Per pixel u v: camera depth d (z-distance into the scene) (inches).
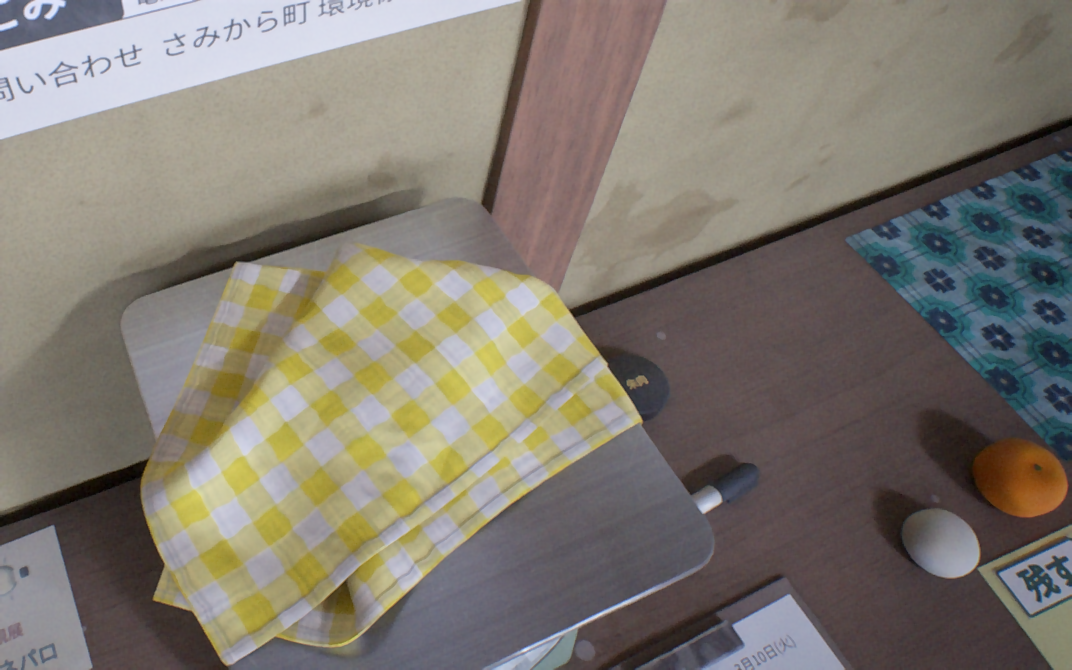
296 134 20.43
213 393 18.86
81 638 25.60
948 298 32.86
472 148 23.46
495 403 18.23
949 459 28.60
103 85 17.14
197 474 16.92
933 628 25.10
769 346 31.73
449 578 16.24
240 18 17.22
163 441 18.14
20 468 26.88
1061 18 31.70
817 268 34.01
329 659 15.35
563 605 15.86
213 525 16.78
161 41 16.90
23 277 20.50
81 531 27.78
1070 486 27.80
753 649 24.79
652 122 25.94
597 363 19.10
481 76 21.40
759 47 25.16
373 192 23.23
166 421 18.44
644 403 29.58
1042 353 31.13
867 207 36.04
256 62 18.23
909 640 24.92
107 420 26.70
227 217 21.71
